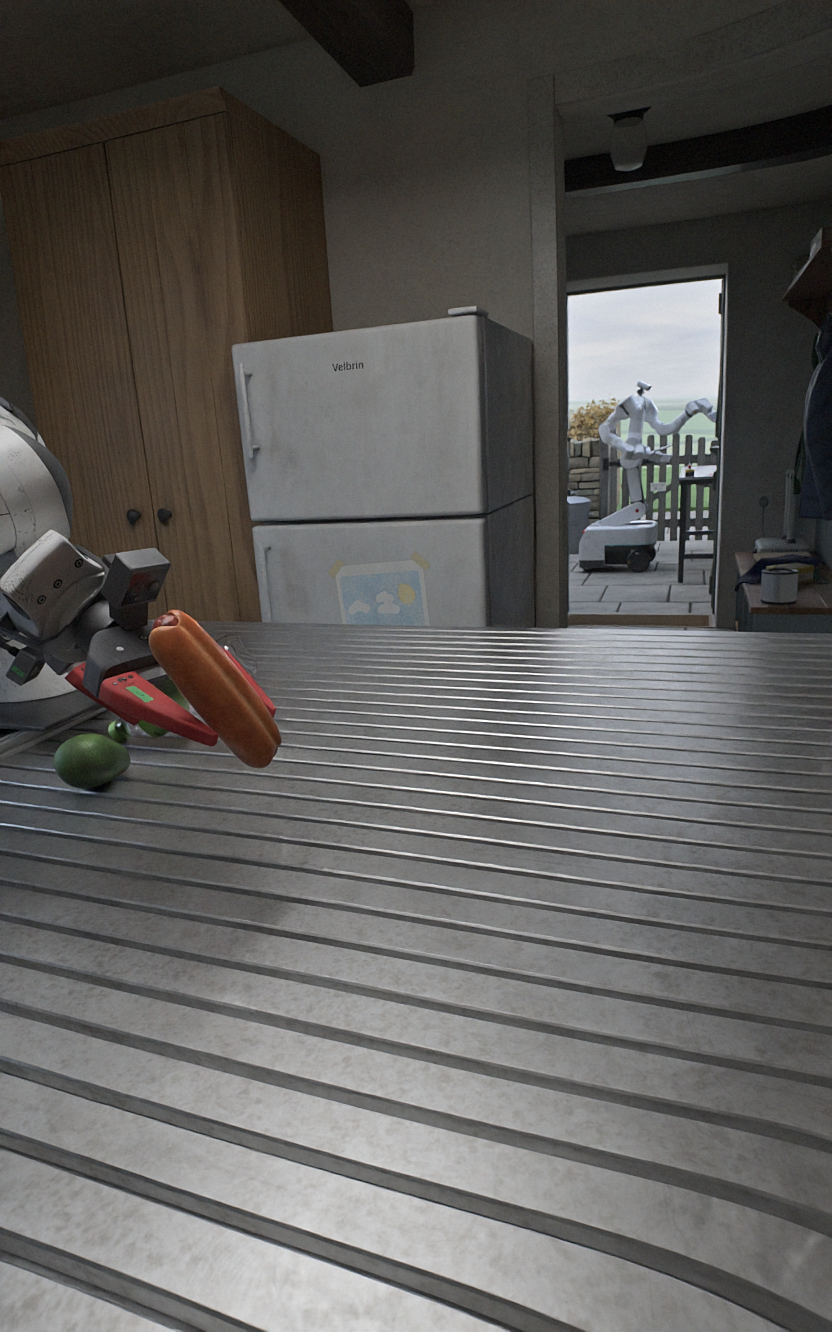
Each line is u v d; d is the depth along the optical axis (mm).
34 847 757
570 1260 345
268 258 1946
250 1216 376
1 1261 365
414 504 1713
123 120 1822
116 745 889
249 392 1778
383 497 1733
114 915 635
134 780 904
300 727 1027
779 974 514
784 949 537
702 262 4358
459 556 1708
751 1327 322
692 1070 442
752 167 3082
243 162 1824
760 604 3295
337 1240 360
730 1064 450
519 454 2001
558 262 2060
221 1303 338
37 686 1135
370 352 1661
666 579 6410
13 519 657
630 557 6782
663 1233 354
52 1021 527
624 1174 382
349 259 2237
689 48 1834
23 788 911
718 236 4299
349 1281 342
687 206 4046
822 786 767
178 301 1907
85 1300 345
